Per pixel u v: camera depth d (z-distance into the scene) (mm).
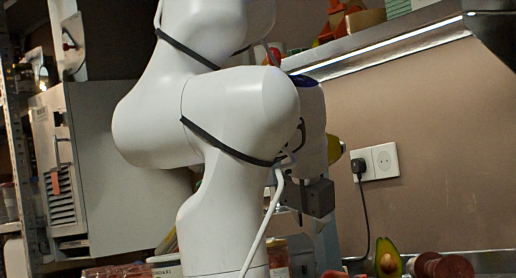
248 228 1136
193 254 1133
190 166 3001
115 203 2925
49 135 2989
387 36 1896
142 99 1161
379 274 2021
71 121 2866
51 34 3890
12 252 3264
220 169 1113
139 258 3463
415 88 2199
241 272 1104
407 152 2243
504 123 1995
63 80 3105
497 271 2006
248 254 1114
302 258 2365
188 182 3085
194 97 1126
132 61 3052
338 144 1698
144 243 2970
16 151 3096
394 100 2261
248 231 1135
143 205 2981
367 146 2358
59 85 2881
